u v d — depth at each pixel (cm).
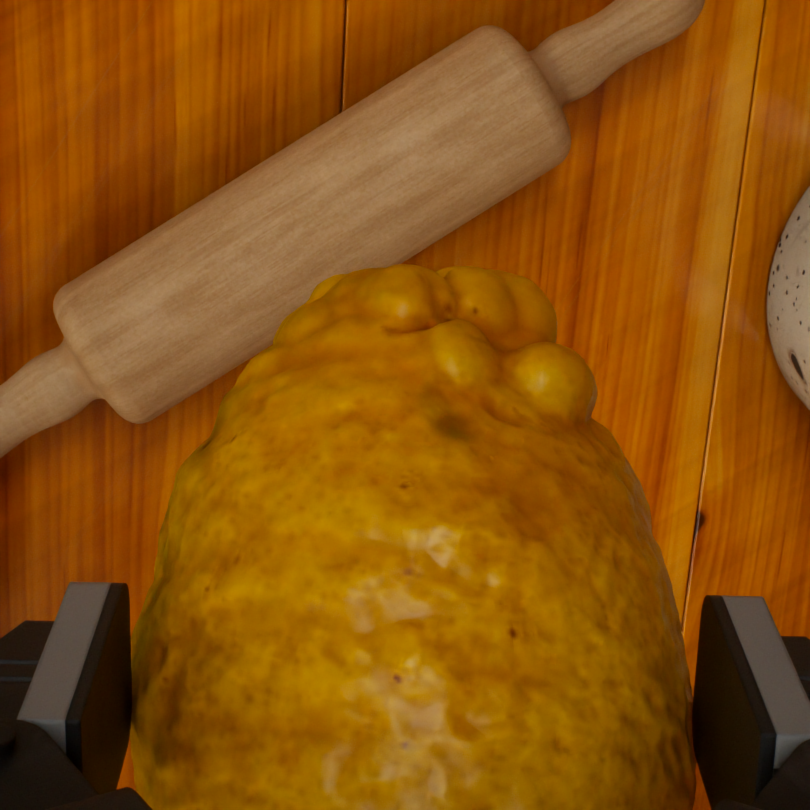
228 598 21.7
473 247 52.3
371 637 20.9
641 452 56.8
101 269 47.1
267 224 46.3
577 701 21.3
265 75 48.6
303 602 21.2
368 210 46.4
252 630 21.4
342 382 22.7
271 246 46.2
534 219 52.5
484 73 46.6
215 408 52.0
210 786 21.4
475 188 47.1
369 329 23.2
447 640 20.9
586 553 22.0
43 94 47.1
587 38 47.9
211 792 21.4
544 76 47.0
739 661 20.7
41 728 18.7
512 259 52.9
